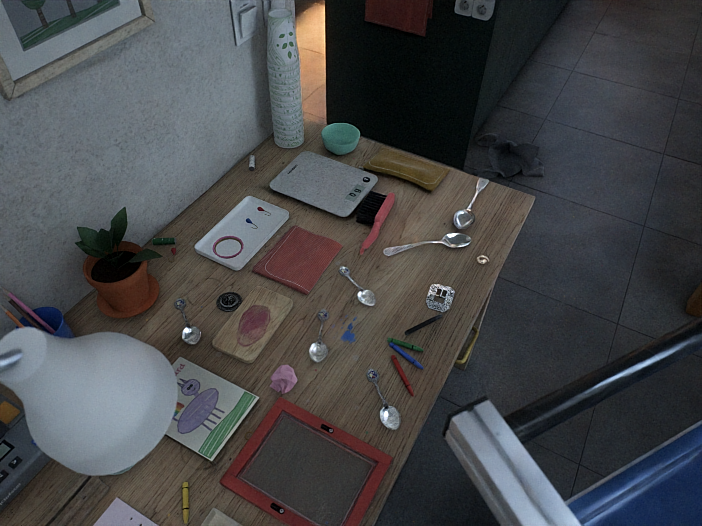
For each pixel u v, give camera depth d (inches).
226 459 34.15
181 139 45.89
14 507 31.95
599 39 140.51
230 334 39.93
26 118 32.92
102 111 37.66
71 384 18.51
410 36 90.19
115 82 37.71
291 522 31.29
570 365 74.25
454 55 88.57
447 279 44.61
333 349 39.81
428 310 42.42
